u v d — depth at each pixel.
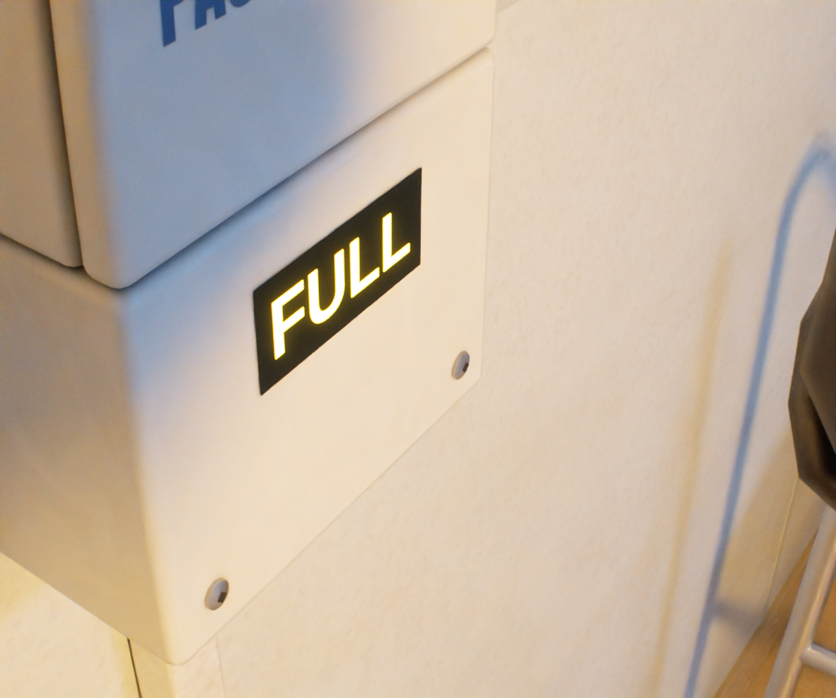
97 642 0.420
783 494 1.292
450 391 0.371
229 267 0.267
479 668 0.726
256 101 0.256
